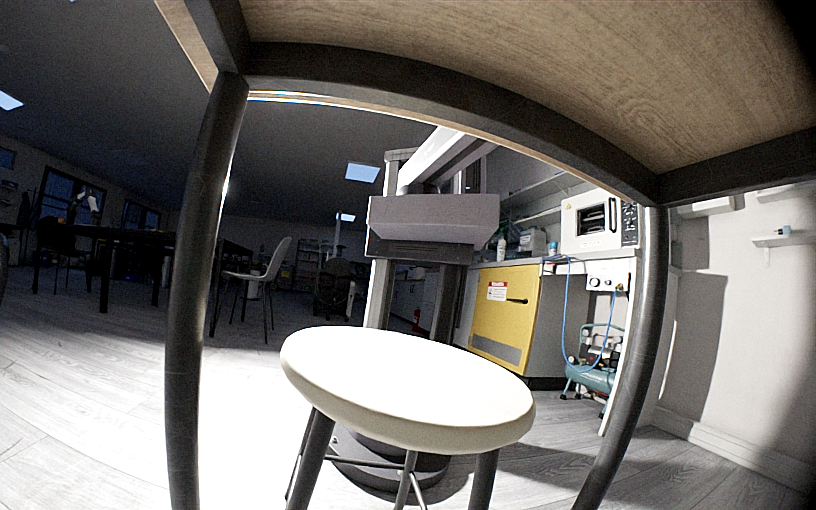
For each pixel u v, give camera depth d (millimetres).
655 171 126
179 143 3179
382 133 2534
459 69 127
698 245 507
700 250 498
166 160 3794
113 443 439
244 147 3256
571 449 566
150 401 659
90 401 555
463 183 617
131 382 734
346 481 492
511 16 78
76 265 4139
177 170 4255
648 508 248
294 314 3018
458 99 129
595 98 101
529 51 94
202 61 146
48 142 2773
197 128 2772
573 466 482
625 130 109
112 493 314
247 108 2344
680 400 510
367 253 801
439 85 129
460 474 518
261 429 656
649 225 140
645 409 605
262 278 1564
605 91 91
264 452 558
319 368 193
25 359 612
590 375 876
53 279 2331
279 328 2088
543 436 670
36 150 2901
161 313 1862
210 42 101
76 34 1088
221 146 132
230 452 532
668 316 596
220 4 83
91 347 904
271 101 2207
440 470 490
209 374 957
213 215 138
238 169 4076
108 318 1394
